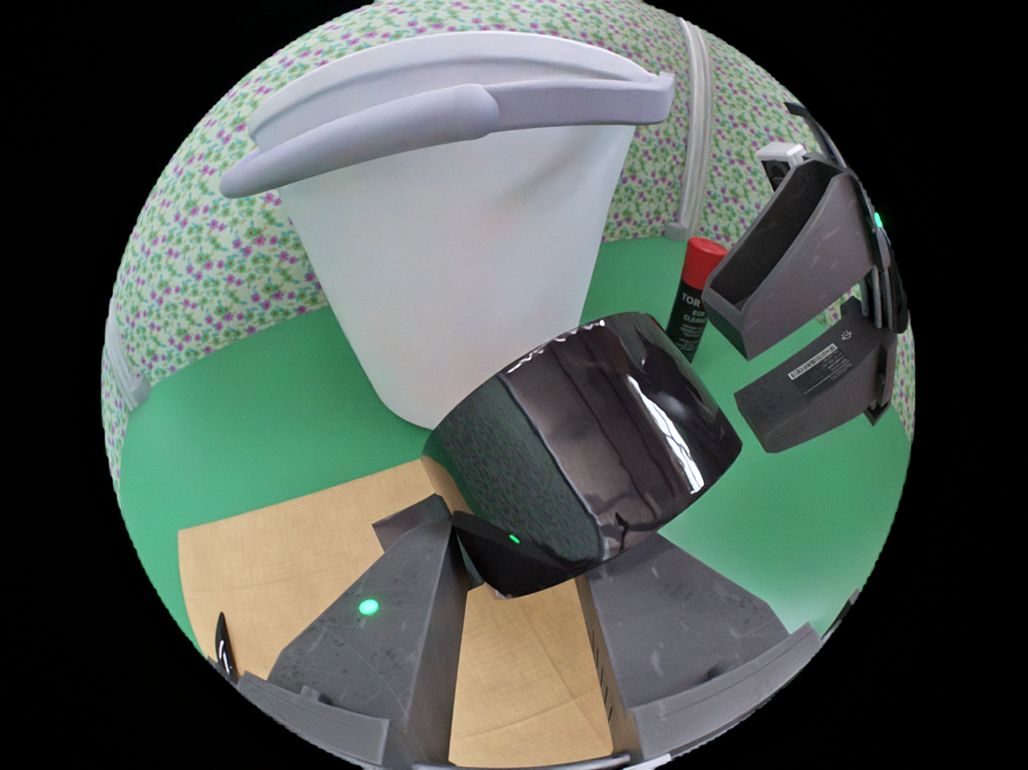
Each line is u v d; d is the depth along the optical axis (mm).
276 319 459
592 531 66
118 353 260
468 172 134
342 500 253
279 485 263
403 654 51
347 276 186
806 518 219
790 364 101
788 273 63
